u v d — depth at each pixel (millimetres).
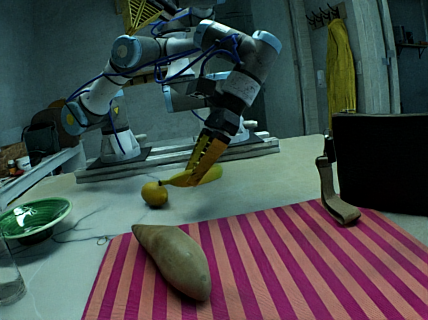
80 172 828
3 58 1601
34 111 2059
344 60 1617
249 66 506
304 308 262
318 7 1910
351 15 1509
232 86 510
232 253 388
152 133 2346
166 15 484
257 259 365
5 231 461
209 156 492
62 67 2157
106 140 843
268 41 504
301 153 814
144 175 829
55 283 356
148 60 650
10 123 1691
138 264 389
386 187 405
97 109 705
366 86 1537
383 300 237
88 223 552
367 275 284
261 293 299
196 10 724
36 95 2107
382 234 353
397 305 222
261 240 408
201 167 502
